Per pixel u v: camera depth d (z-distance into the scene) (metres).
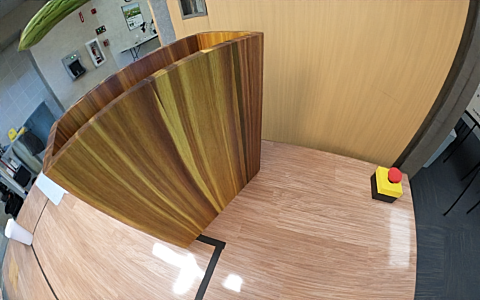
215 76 0.177
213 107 0.205
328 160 0.450
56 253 0.343
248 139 0.319
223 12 0.384
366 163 0.434
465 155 1.178
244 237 0.362
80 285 0.294
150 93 0.130
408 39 0.200
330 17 0.278
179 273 0.326
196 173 0.252
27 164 1.366
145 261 0.342
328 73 0.415
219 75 0.180
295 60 0.435
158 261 0.342
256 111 0.286
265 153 0.482
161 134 0.167
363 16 0.229
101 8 1.709
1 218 1.031
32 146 1.357
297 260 0.324
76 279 0.303
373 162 0.557
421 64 0.222
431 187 1.054
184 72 0.144
